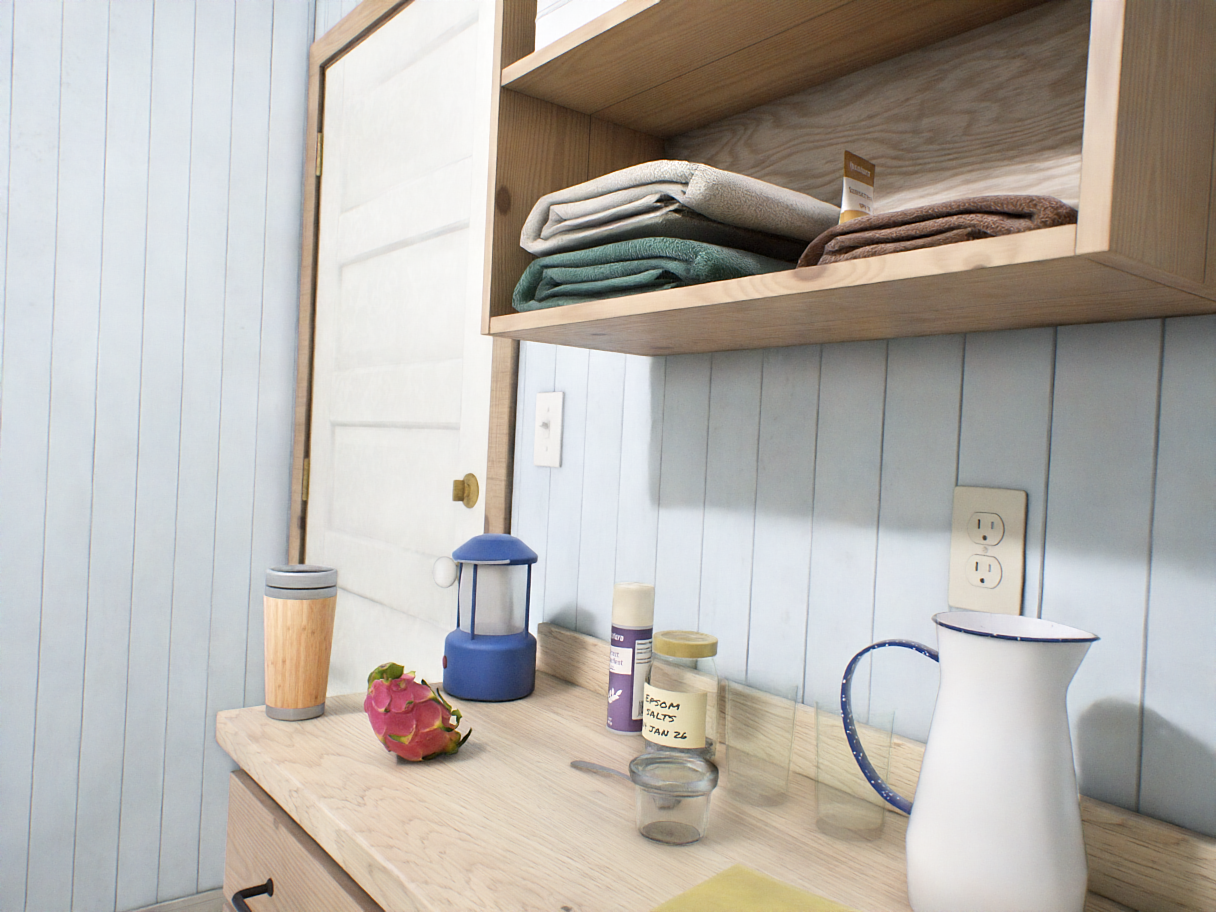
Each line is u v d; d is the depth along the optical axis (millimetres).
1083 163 536
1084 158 535
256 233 2213
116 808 2082
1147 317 739
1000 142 845
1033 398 823
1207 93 592
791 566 1035
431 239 1777
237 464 2207
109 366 2036
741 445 1102
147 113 2063
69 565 2006
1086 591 783
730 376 1120
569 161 1121
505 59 1062
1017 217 637
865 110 963
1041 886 642
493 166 1063
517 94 1073
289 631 1081
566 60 979
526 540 1465
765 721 1030
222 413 2182
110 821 2076
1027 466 825
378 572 1898
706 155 1150
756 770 998
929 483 902
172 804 2153
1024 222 611
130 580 2079
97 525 2034
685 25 886
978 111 863
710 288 777
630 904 692
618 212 895
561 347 1404
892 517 933
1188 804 719
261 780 981
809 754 981
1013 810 650
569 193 987
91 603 2034
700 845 801
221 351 2175
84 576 2024
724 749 1062
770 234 919
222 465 2187
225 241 2171
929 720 894
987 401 857
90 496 2024
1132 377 759
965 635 674
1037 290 648
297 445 2251
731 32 896
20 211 1928
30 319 1945
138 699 2099
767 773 990
